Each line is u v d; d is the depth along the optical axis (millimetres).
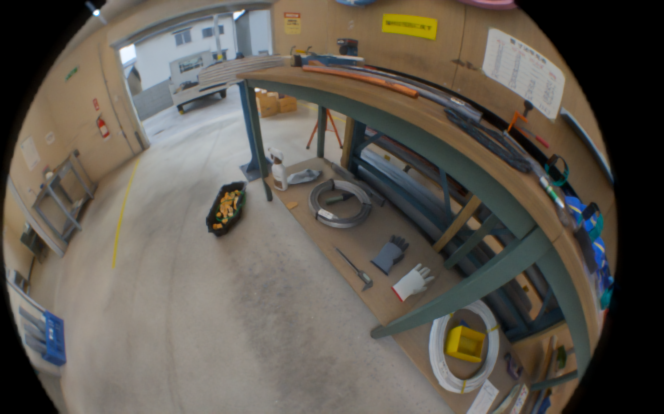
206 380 606
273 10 1572
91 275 835
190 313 804
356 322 809
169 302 826
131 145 2013
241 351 716
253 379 639
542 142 182
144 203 1343
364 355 711
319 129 1103
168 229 1146
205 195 1359
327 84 280
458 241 748
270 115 2503
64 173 773
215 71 666
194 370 627
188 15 975
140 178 1643
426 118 176
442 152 208
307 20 2002
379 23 408
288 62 2649
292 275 961
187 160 1761
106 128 1402
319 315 834
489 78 250
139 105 3984
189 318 787
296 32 2162
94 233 1118
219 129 2285
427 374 471
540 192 96
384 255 776
